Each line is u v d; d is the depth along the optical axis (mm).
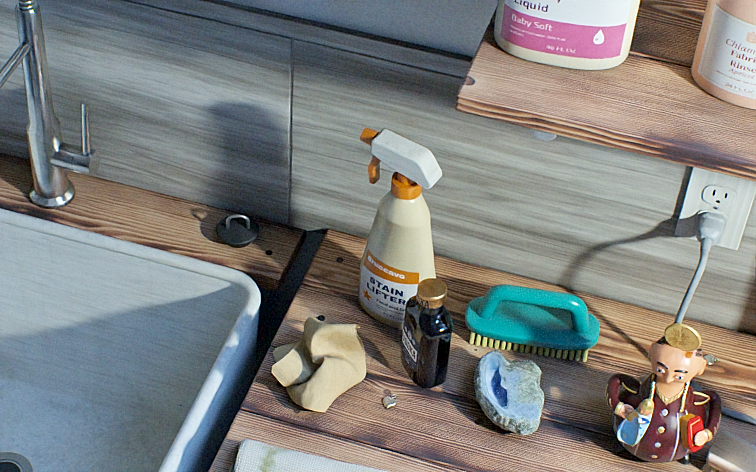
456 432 1762
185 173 1979
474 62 1488
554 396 1803
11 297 2085
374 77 1776
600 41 1460
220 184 1975
